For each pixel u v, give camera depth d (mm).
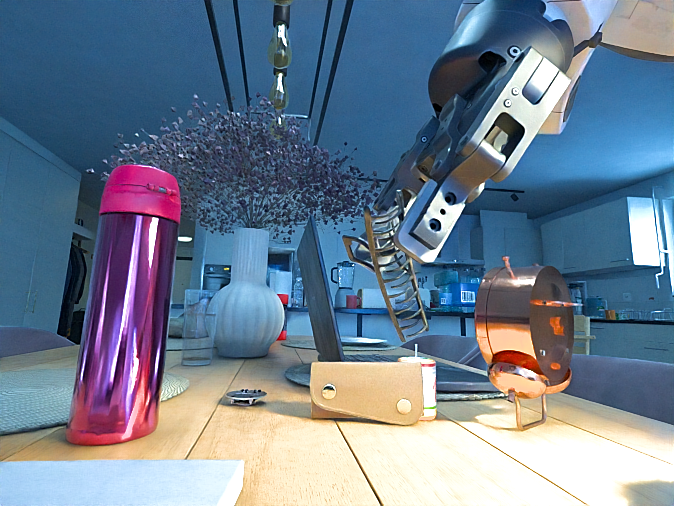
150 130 3426
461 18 271
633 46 285
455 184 186
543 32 221
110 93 2869
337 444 313
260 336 853
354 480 247
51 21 2189
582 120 3055
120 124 3339
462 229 5834
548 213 5692
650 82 2575
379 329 2955
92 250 6231
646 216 4079
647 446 345
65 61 2528
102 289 318
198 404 433
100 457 278
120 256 322
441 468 272
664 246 4052
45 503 180
